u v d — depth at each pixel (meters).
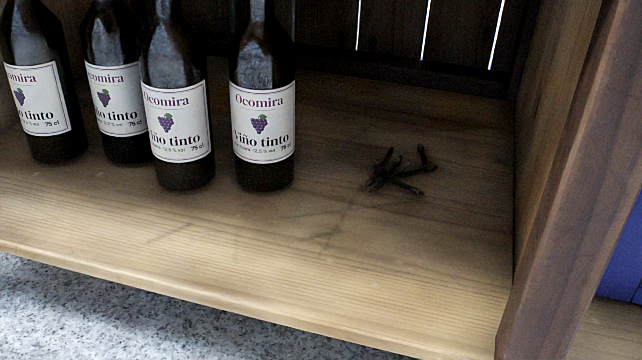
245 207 0.681
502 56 0.941
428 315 0.552
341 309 0.555
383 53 0.997
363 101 0.912
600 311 0.561
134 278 0.584
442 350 0.518
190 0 1.044
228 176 0.732
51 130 0.703
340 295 0.570
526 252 0.453
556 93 0.553
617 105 0.332
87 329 0.698
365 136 0.824
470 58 0.958
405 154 0.788
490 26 0.919
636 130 0.337
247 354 0.677
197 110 0.639
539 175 0.564
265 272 0.593
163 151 0.660
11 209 0.664
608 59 0.319
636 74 0.319
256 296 0.566
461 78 0.936
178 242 0.627
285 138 0.663
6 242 0.617
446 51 0.963
